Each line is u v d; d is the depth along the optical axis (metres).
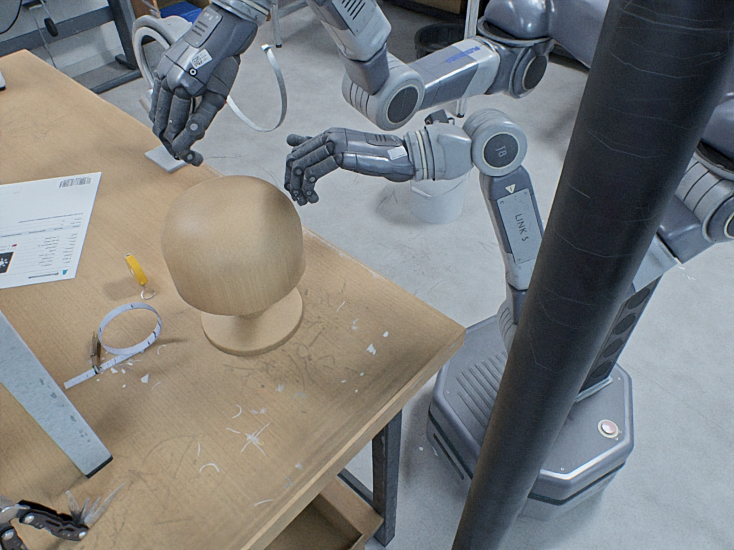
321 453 0.658
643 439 1.554
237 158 2.605
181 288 0.672
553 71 3.137
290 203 0.691
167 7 3.425
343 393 0.715
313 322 0.800
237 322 0.778
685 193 0.672
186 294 0.673
